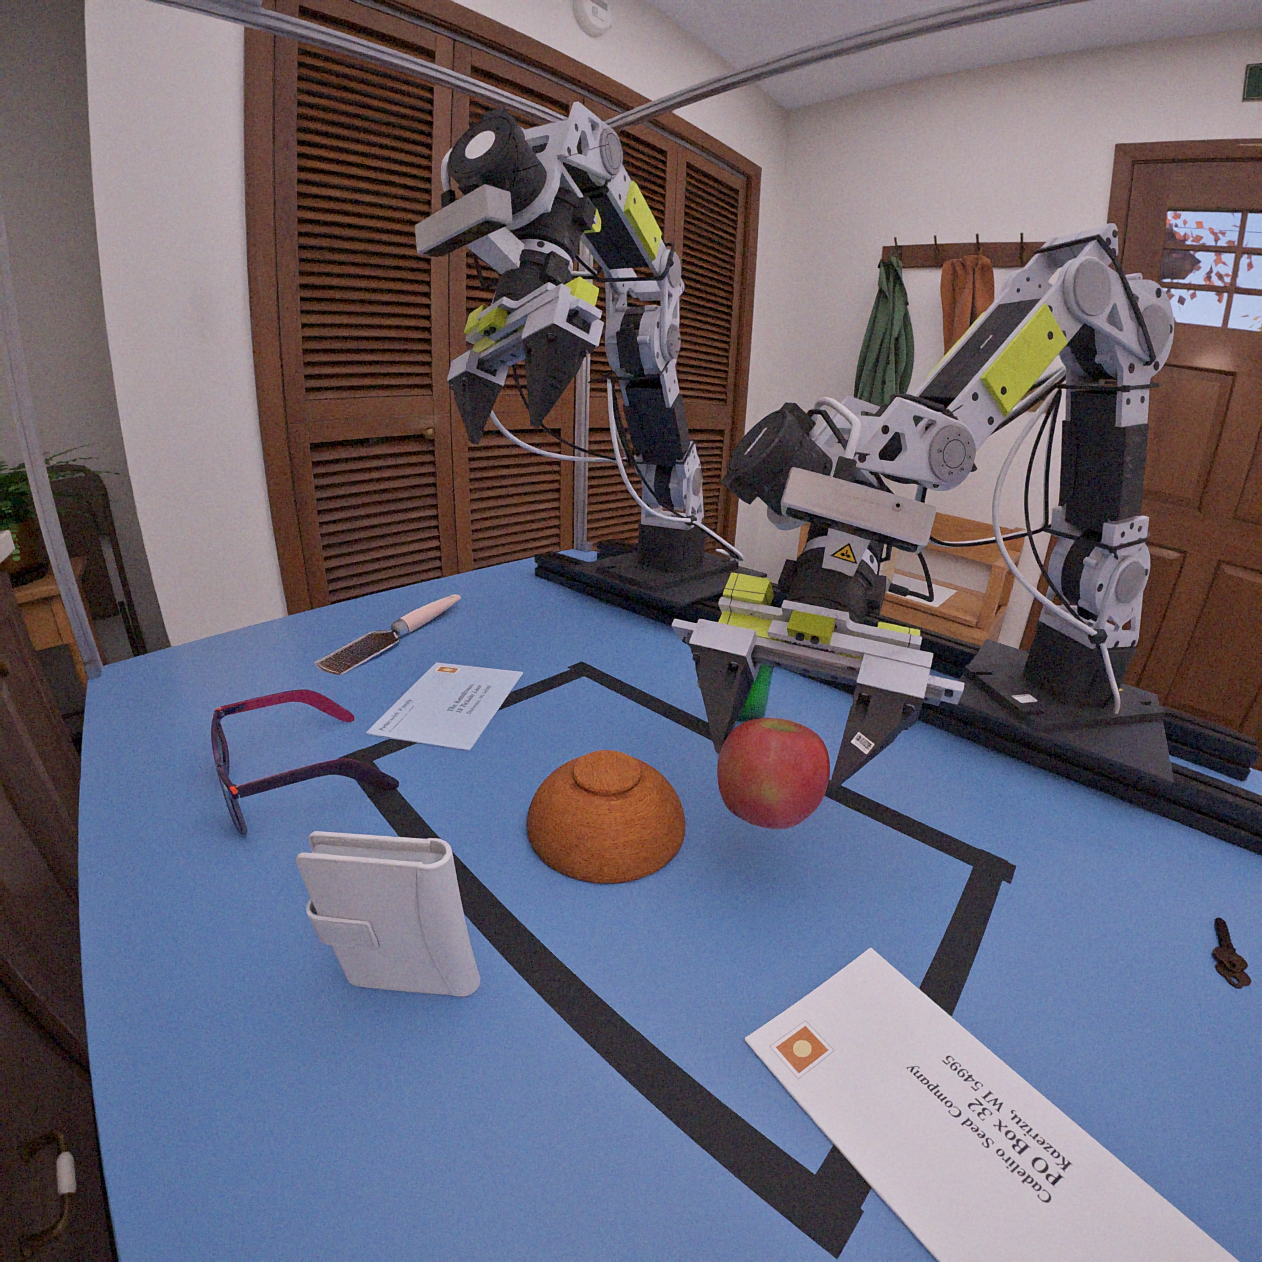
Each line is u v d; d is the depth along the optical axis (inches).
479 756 18.98
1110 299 12.44
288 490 45.03
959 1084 8.59
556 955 11.83
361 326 45.84
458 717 21.06
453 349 52.60
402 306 47.70
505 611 32.05
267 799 15.80
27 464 17.83
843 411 12.98
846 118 67.79
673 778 18.36
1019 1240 5.93
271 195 34.85
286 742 18.77
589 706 22.53
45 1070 12.90
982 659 23.82
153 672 22.87
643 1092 8.92
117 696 20.55
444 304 50.06
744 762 12.15
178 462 37.73
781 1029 10.07
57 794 25.69
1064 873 13.75
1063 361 15.46
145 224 29.71
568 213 15.47
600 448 71.54
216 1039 8.71
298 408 43.90
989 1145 7.43
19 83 31.67
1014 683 20.69
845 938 12.32
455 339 52.34
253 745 18.38
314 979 10.46
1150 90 41.46
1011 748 19.45
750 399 90.48
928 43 50.66
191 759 17.17
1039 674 20.32
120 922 10.69
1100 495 16.06
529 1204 6.96
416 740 19.43
